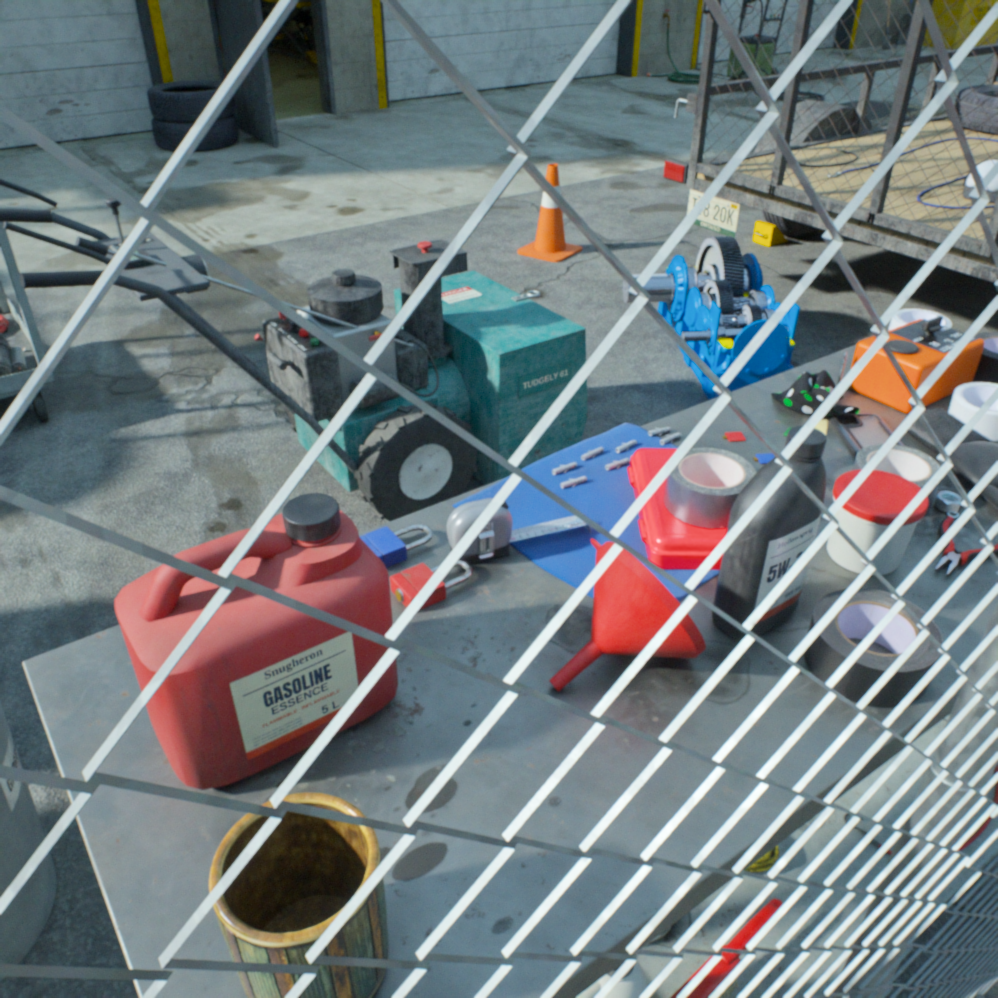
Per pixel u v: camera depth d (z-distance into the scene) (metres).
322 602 0.766
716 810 0.789
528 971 0.670
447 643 0.966
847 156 4.271
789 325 3.285
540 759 0.835
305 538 0.782
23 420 3.216
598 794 0.803
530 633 0.979
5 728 1.476
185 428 3.169
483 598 1.028
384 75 7.890
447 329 2.706
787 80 0.213
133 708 0.189
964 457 1.235
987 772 0.783
